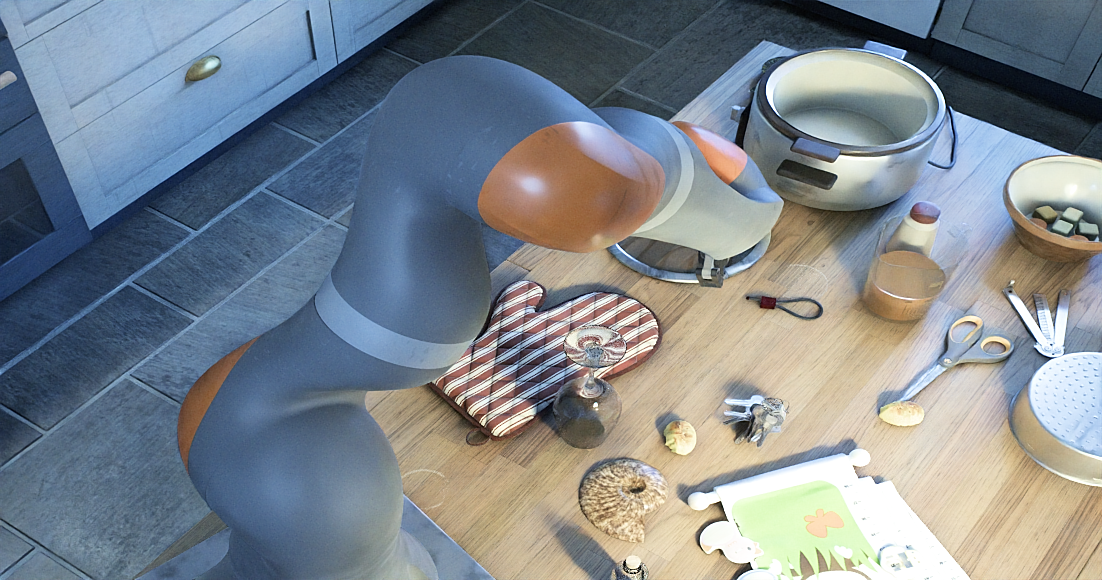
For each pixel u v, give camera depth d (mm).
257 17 3017
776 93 2010
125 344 2909
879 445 1728
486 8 3739
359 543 1217
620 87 3527
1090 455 1650
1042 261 1953
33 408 2790
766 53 2261
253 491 1179
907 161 1914
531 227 1022
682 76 3562
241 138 3336
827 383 1793
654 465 1699
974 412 1767
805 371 1806
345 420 1220
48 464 2699
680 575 1595
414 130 1048
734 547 1608
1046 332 1857
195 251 3098
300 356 1152
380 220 1089
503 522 1638
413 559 1492
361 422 1233
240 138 3333
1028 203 1997
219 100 3092
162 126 2982
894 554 1598
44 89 2619
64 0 2540
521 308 1832
